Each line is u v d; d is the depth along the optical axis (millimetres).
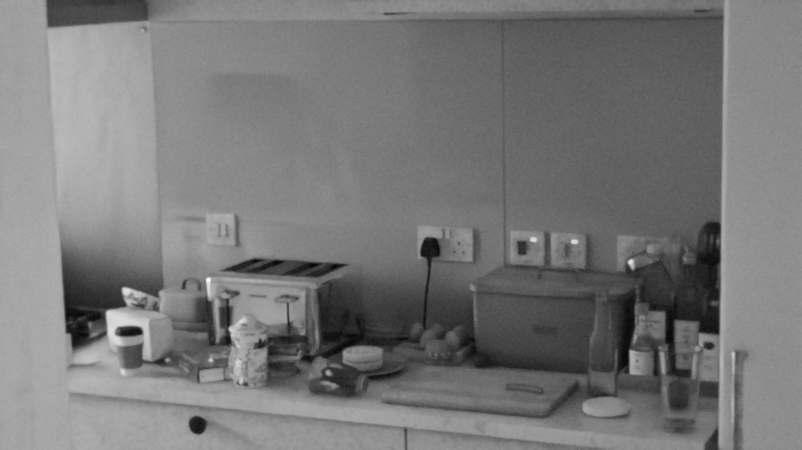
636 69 3480
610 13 3488
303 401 3233
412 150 3730
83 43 4058
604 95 3519
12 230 1318
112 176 4089
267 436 3296
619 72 3497
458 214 3709
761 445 2863
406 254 3781
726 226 2823
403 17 3689
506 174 3644
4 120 1302
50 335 1374
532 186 3623
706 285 3452
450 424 3095
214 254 3999
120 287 4136
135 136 4040
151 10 3962
